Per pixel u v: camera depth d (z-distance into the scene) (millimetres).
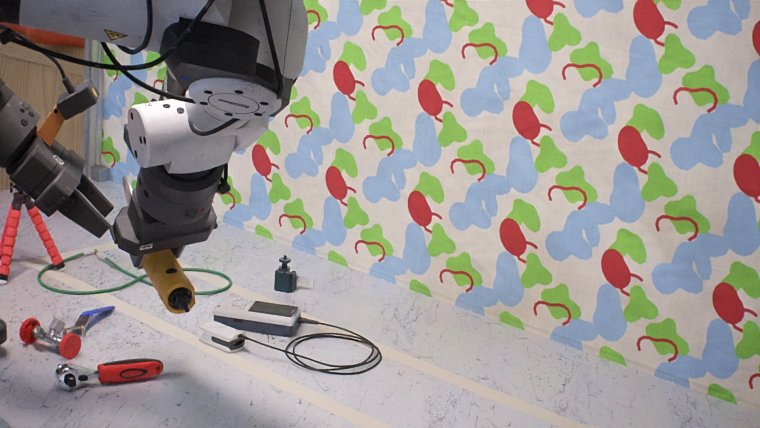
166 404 1470
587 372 1676
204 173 1264
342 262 2039
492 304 1848
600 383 1642
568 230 1736
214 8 922
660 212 1633
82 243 2034
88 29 926
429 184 1890
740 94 1526
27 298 1766
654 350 1673
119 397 1476
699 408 1580
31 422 1384
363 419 1479
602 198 1690
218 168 1280
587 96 1679
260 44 962
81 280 1861
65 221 2143
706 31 1543
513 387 1609
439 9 1821
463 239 1864
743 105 1526
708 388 1625
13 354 1566
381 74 1917
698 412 1568
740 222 1556
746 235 1553
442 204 1880
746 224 1550
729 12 1516
